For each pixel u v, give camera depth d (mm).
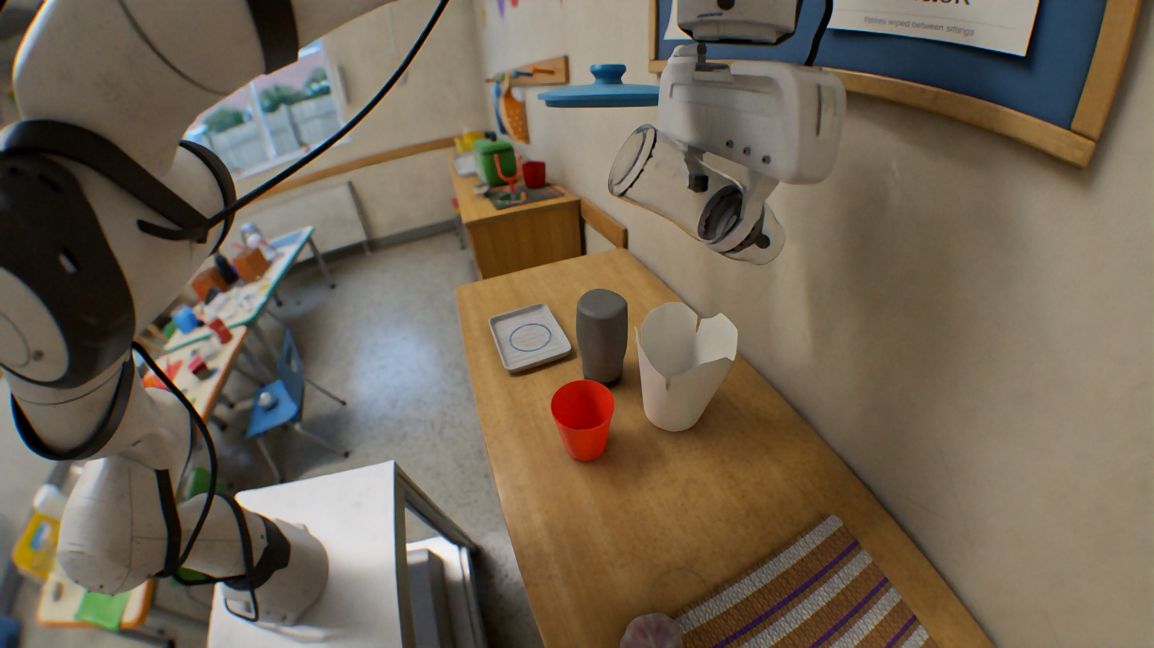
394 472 583
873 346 326
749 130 203
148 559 164
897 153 239
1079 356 127
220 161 180
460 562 815
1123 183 74
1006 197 161
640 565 318
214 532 261
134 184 92
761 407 464
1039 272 150
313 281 2403
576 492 387
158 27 57
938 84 172
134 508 169
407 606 428
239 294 1309
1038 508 156
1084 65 68
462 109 2344
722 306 580
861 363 346
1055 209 127
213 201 167
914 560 267
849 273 334
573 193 1123
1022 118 121
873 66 216
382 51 1852
